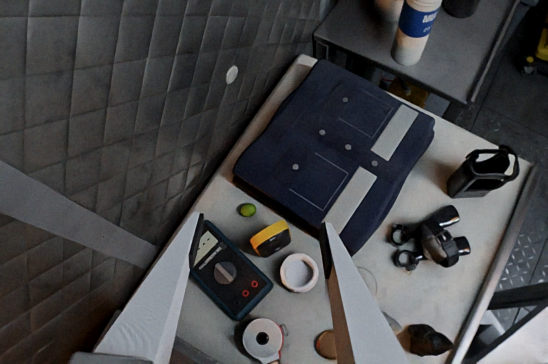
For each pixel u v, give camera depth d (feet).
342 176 2.083
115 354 0.386
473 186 2.201
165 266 0.523
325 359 1.977
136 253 2.094
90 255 1.724
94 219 1.617
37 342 1.653
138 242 2.056
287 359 1.994
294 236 2.215
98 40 1.187
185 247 0.566
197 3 1.524
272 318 2.073
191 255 0.567
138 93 1.492
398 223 2.184
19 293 1.407
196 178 2.325
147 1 1.284
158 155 1.839
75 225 1.521
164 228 2.269
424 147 2.129
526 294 3.024
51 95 1.131
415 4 2.138
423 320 1.994
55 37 1.044
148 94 1.550
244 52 2.075
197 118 1.992
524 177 2.200
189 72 1.725
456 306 2.000
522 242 4.747
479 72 2.578
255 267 2.074
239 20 1.866
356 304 0.490
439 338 1.644
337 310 0.514
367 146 2.114
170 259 0.537
